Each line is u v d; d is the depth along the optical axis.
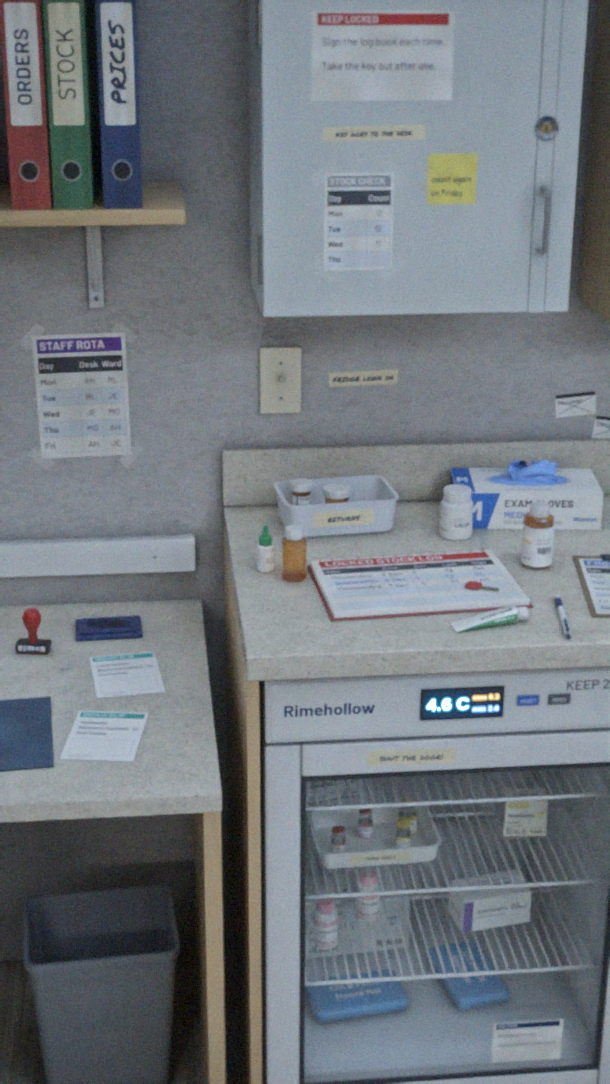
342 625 2.232
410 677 2.200
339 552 2.494
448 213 2.289
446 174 2.267
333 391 2.656
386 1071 2.457
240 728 2.369
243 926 2.478
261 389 2.636
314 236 2.281
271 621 2.244
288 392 2.642
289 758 2.227
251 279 2.534
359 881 2.324
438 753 2.249
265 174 2.241
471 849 2.324
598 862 2.355
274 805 2.252
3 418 2.614
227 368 2.623
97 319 2.570
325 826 2.283
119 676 2.469
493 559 2.437
